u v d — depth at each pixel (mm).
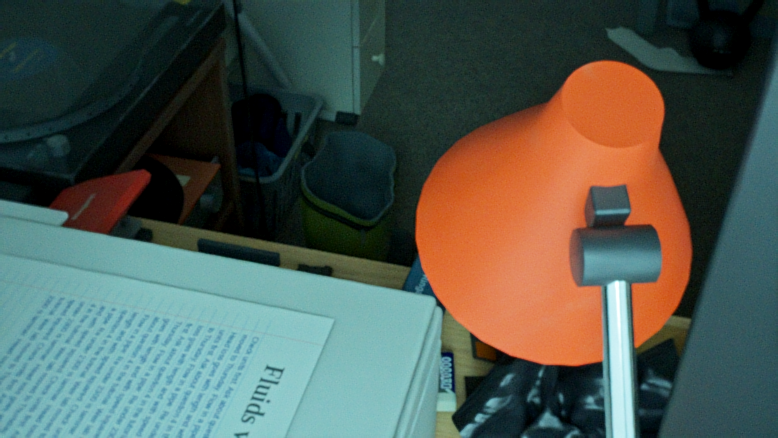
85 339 650
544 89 2626
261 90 2225
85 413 602
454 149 440
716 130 2481
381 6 2545
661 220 381
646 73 2695
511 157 375
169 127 1485
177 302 677
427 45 2806
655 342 894
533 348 403
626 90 343
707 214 2217
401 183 2298
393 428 599
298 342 649
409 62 2731
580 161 342
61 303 676
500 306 396
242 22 1965
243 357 638
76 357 637
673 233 395
